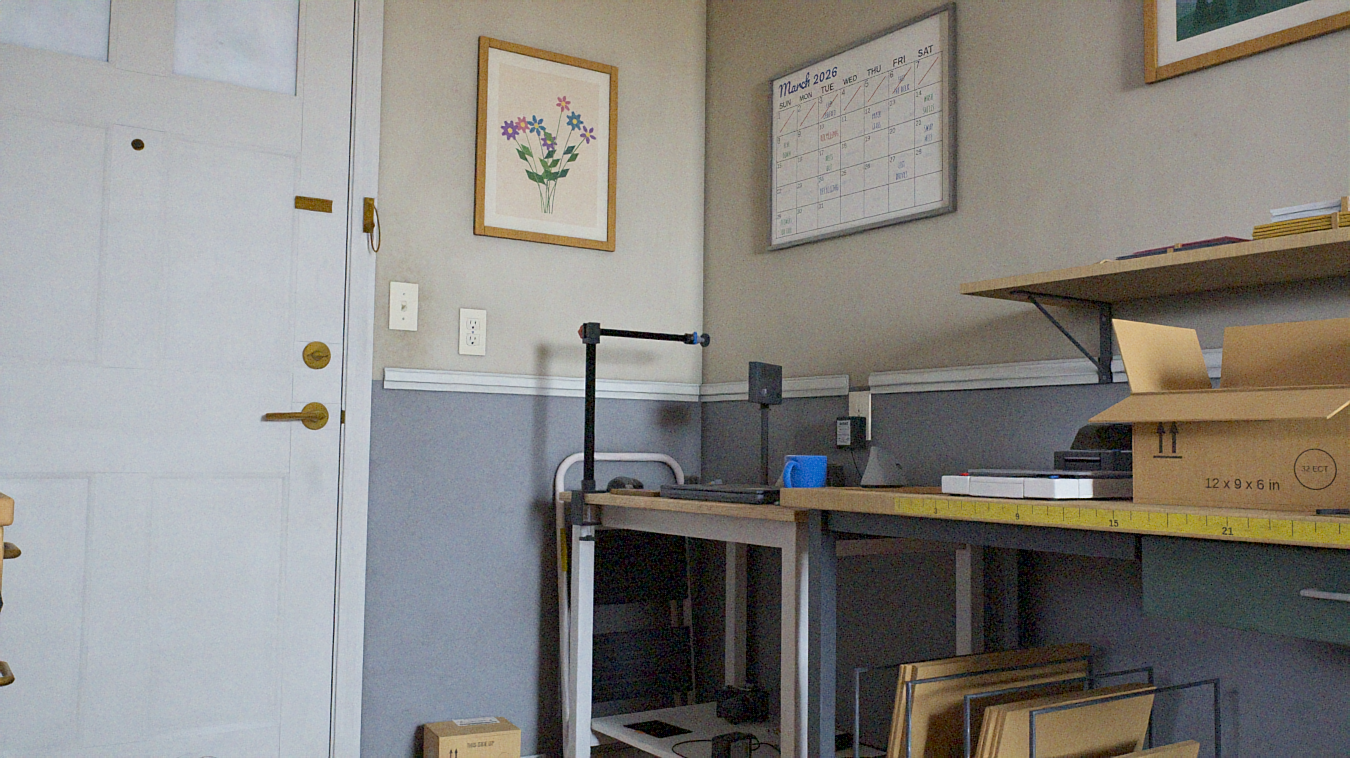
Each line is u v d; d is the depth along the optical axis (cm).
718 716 277.6
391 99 278.1
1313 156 186.2
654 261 318.5
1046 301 215.7
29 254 233.7
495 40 292.8
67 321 237.0
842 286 278.5
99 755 236.1
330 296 267.6
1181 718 200.2
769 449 298.6
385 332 274.4
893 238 264.8
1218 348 197.4
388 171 276.8
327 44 270.2
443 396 281.7
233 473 253.7
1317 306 184.4
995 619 234.9
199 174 252.9
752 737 257.1
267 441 258.0
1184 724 199.7
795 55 297.9
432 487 279.0
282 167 263.2
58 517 234.3
